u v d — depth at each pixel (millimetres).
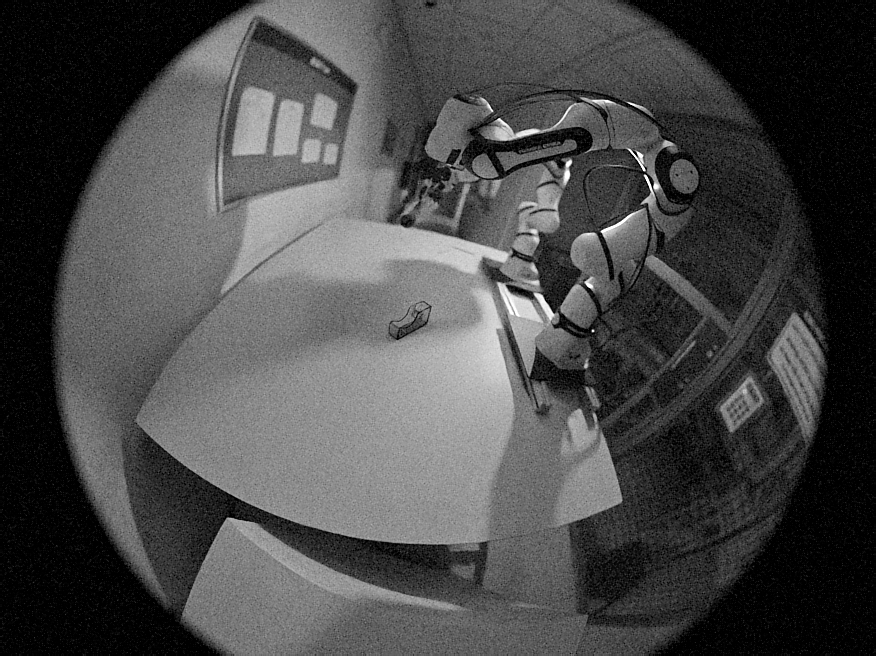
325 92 607
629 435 788
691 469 1277
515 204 1886
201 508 355
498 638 96
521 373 635
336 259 875
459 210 5733
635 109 124
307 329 550
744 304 845
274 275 691
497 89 1779
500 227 2234
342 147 1177
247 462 268
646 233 315
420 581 343
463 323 745
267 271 700
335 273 789
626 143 201
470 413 494
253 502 221
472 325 750
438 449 412
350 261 886
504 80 1453
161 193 165
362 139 1448
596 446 484
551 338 631
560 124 227
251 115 319
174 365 305
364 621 105
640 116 135
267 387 394
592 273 463
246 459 271
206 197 358
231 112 227
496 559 768
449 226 5231
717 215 1139
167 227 244
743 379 259
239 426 308
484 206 2660
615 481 402
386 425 423
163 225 225
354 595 145
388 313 687
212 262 508
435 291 856
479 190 3810
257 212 678
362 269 855
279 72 253
